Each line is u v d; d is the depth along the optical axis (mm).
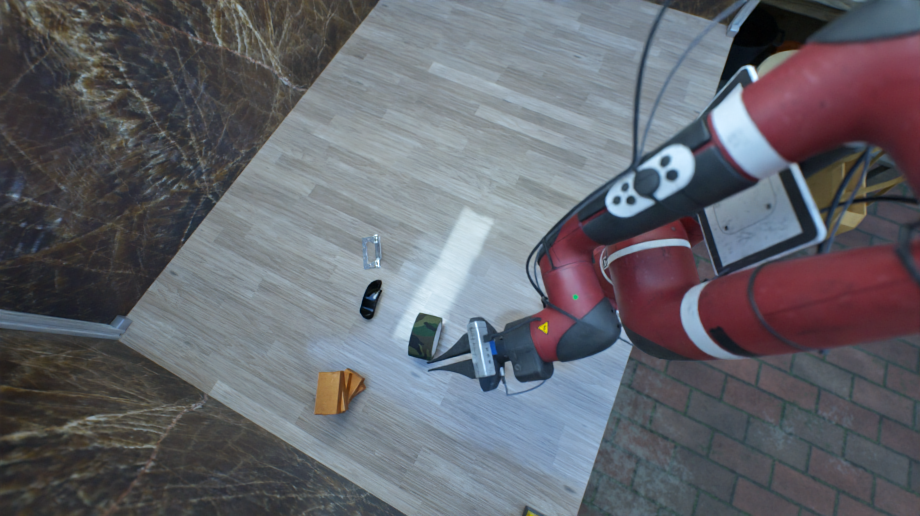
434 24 1273
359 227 1010
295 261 979
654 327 514
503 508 777
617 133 1101
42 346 697
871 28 237
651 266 545
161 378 824
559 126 1114
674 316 476
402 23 1277
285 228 1013
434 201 1033
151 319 932
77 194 729
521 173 1059
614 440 1470
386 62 1216
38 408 522
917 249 238
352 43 1249
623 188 410
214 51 857
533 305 926
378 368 880
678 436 1470
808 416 1486
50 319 761
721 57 1196
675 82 1164
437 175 1062
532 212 1015
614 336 489
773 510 1379
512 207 1022
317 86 1186
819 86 263
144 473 502
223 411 819
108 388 669
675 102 1137
